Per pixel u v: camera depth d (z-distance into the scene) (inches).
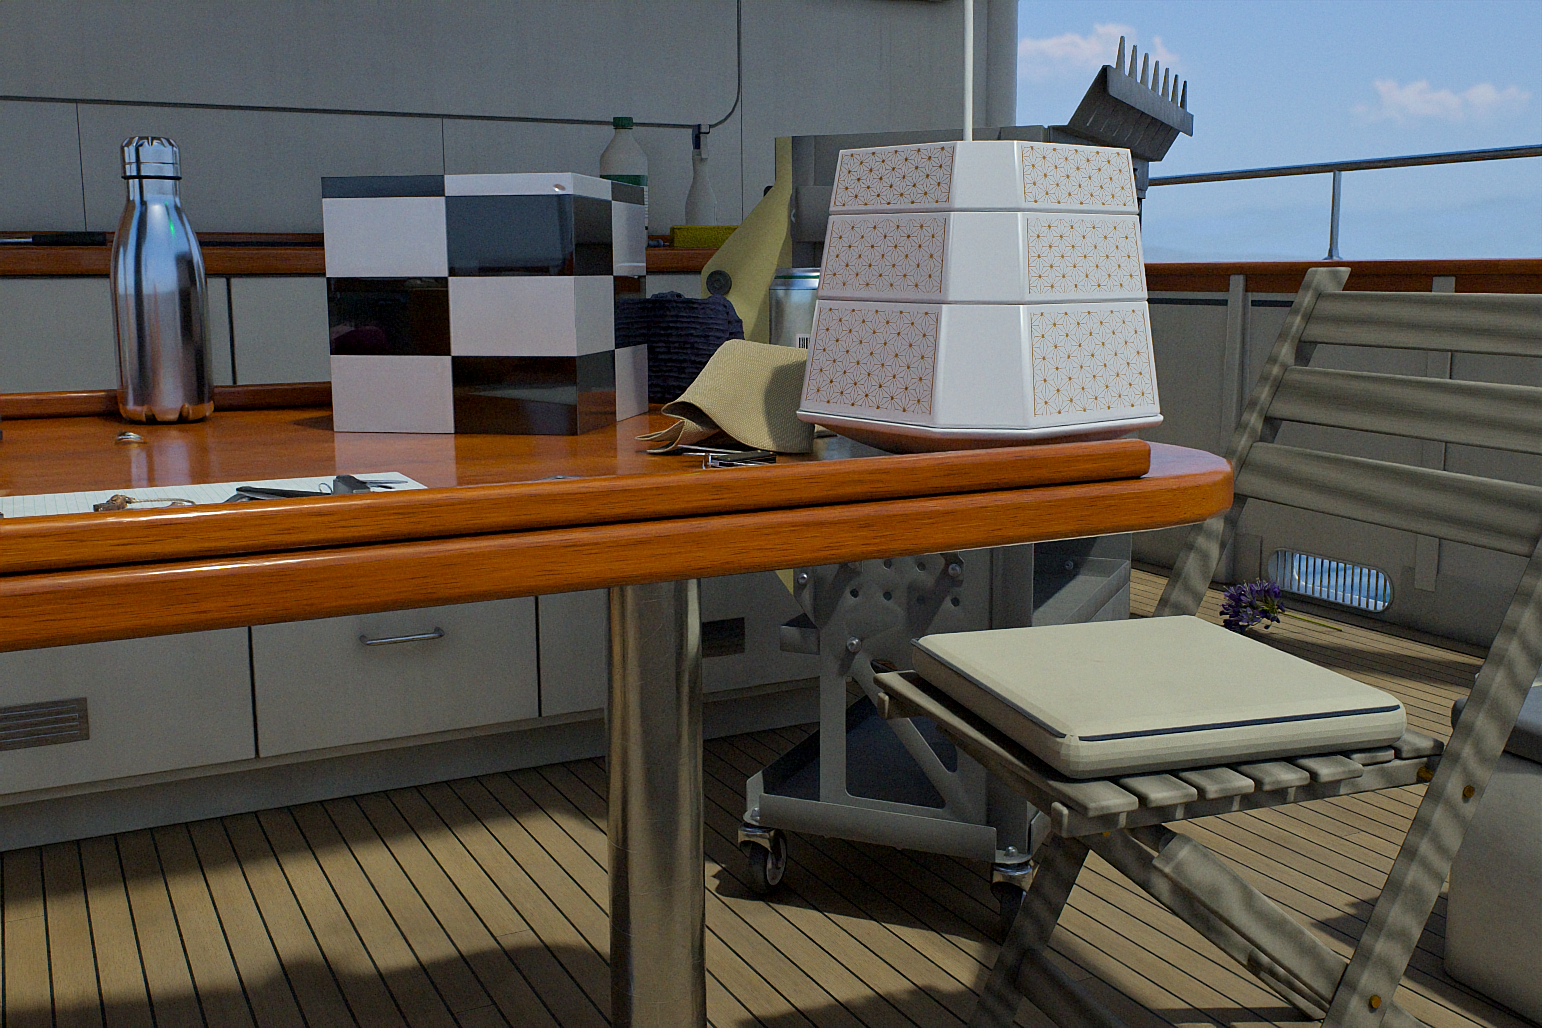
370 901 81.93
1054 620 85.63
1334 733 48.03
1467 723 48.02
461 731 98.70
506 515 27.31
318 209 110.55
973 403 33.86
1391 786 49.41
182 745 90.08
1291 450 61.27
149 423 47.62
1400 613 143.49
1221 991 71.18
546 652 99.92
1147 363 36.45
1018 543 32.77
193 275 47.37
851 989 71.58
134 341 46.81
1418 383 56.54
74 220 103.32
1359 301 61.29
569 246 42.90
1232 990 71.27
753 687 108.32
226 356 88.26
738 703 110.63
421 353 44.21
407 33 111.53
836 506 30.57
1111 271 35.63
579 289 43.46
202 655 89.91
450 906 81.22
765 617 107.18
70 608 24.08
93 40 102.16
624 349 48.13
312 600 25.81
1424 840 47.70
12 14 99.78
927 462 31.38
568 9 116.82
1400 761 49.48
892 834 76.68
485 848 89.38
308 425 47.09
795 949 75.84
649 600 43.68
